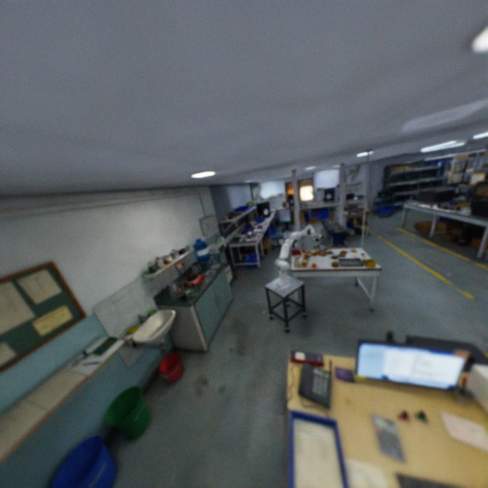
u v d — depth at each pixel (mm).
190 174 1628
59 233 1336
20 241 1145
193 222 3084
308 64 361
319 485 727
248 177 3497
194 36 253
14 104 323
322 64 369
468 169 4144
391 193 6388
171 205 2566
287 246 2220
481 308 2210
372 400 966
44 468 1179
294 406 1001
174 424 1607
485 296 2376
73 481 1248
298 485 736
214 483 1238
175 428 1577
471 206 3618
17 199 1145
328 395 996
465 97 782
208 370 2049
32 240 1198
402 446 792
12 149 499
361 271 2288
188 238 2911
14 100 314
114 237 1735
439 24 315
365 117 812
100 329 1561
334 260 2601
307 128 820
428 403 915
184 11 217
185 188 2925
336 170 7721
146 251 2089
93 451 1362
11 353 1072
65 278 1352
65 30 214
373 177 7448
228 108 487
